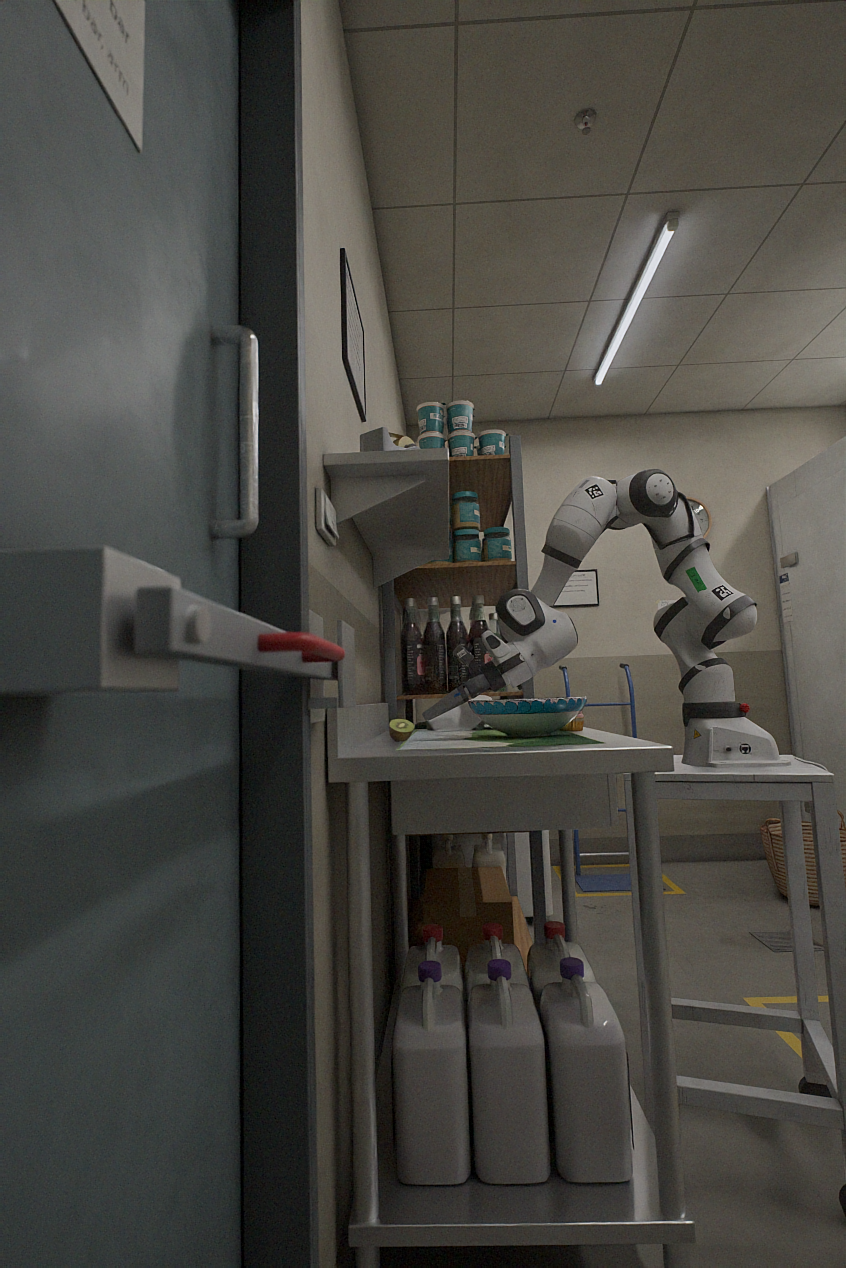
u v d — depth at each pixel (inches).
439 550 69.79
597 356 128.01
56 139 18.65
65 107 19.18
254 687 32.95
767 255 99.60
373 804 63.87
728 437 154.39
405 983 49.78
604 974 87.86
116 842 20.51
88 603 13.81
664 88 71.25
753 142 78.74
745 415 154.85
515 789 51.89
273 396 34.70
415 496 50.87
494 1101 40.78
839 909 46.94
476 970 50.31
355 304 62.19
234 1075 30.21
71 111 19.49
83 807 18.76
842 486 119.62
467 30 64.28
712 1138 54.93
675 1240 36.85
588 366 131.82
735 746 54.93
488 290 105.94
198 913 26.79
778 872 114.42
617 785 146.13
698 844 144.05
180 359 27.17
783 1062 65.66
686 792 51.20
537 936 71.70
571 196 86.43
